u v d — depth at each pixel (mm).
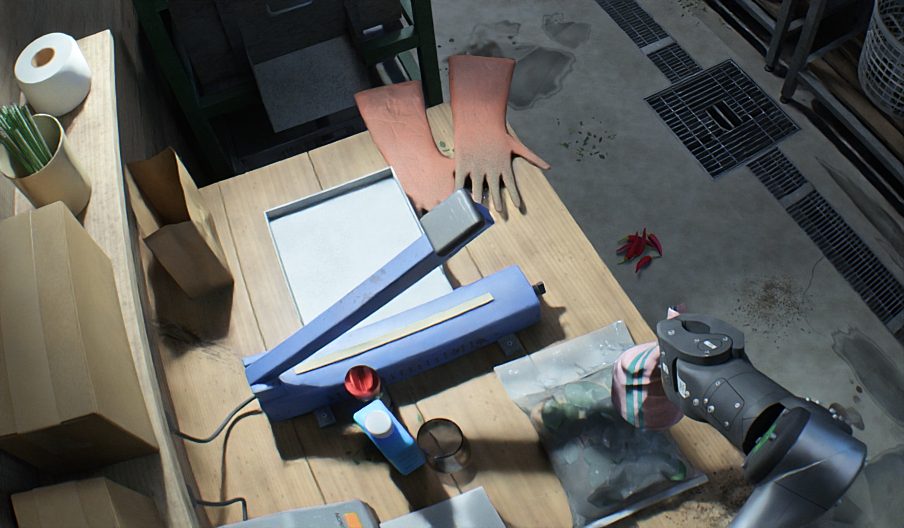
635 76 2567
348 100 1881
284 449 796
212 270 969
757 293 1831
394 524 684
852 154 2200
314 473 770
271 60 1883
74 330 410
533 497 746
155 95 1748
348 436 820
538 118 2429
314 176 1196
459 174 1167
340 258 996
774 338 1706
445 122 1291
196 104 1787
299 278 966
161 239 886
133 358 497
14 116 569
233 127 2420
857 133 2068
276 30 1830
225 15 1710
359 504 664
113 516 311
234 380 880
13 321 405
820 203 2084
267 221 1024
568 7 2888
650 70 2587
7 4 799
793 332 1712
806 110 2380
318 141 2369
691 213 2082
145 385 477
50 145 638
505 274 968
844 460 319
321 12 1866
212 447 786
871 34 2265
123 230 609
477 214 751
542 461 790
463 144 1223
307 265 984
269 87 1851
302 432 821
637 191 2164
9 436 328
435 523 687
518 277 959
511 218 1121
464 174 1169
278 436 812
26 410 347
